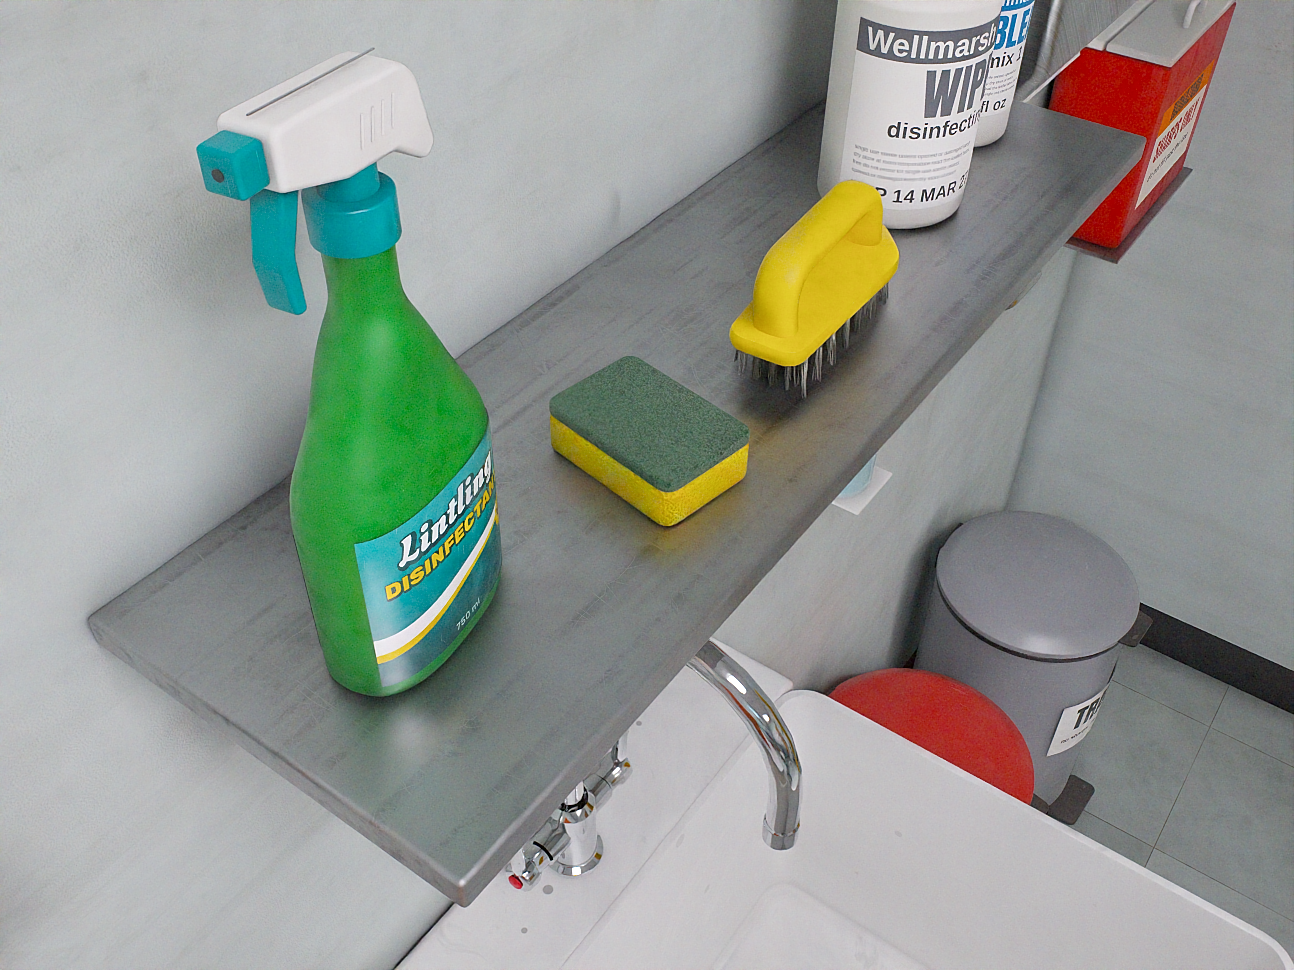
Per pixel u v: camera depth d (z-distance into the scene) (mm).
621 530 635
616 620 590
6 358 500
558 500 651
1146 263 1973
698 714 1193
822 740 1238
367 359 462
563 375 732
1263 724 2262
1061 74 1485
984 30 777
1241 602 2214
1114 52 1436
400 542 497
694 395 668
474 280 733
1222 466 2089
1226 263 1897
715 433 644
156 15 494
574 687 559
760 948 1344
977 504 2184
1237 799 2141
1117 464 2210
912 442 1670
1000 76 916
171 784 690
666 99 826
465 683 560
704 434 644
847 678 1906
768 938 1353
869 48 785
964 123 817
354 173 419
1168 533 2226
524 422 699
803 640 1620
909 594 2026
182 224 544
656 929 1136
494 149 700
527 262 770
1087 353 2124
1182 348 2016
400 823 506
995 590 1827
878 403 717
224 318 586
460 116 665
